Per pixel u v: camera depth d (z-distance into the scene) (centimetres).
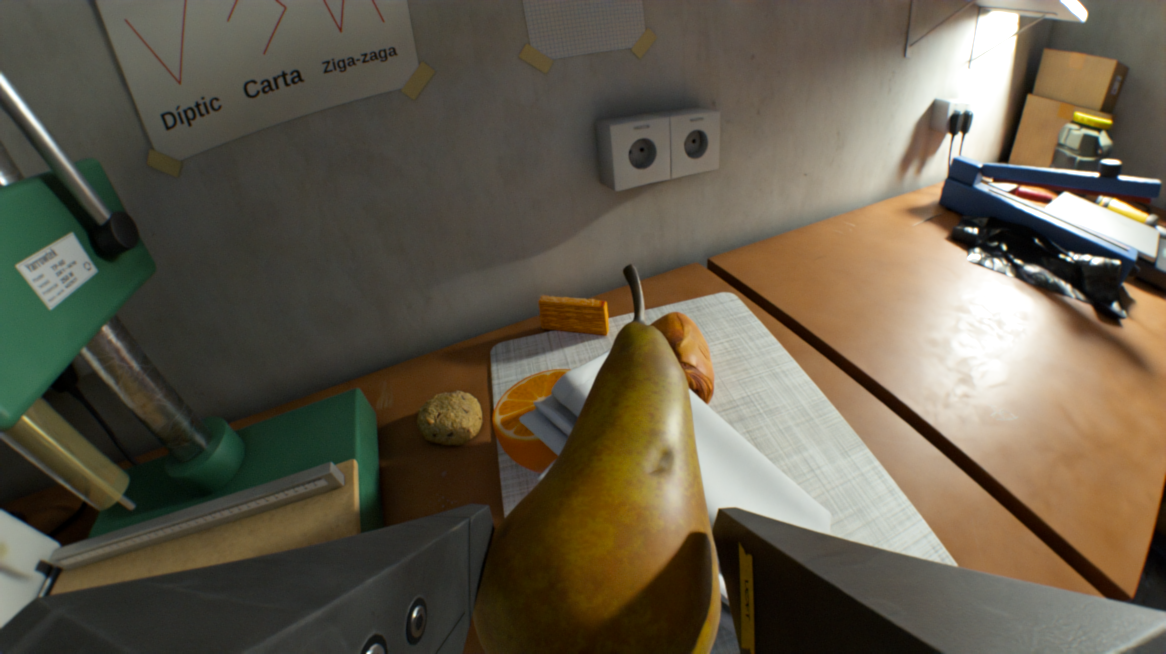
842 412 37.7
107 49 20.1
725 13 45.7
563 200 51.1
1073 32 84.4
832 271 59.0
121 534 20.6
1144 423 26.3
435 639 5.9
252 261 37.1
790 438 36.0
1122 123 81.0
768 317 51.5
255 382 43.6
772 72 53.6
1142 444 24.6
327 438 33.8
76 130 21.4
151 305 32.7
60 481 33.0
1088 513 21.9
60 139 20.9
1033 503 24.6
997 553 22.4
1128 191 40.6
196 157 29.2
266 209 35.4
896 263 59.4
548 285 56.8
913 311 49.1
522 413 33.5
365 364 50.2
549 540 9.2
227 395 42.3
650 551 9.0
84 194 15.5
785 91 56.4
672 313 43.9
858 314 50.0
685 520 10.0
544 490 11.1
